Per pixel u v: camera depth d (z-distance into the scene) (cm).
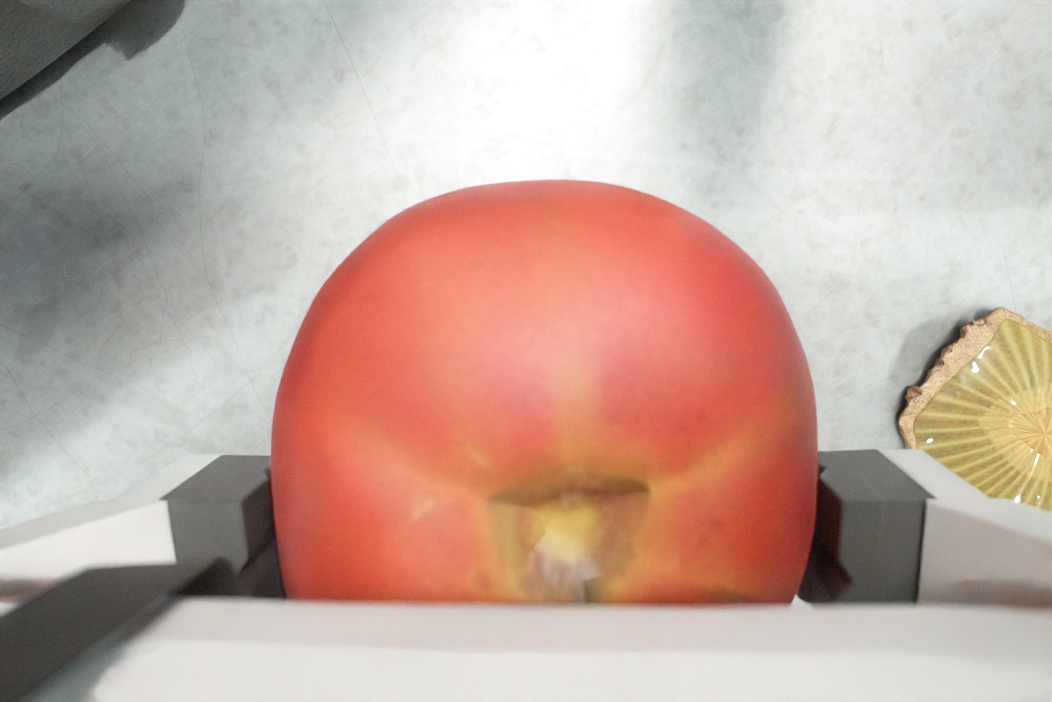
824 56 10.9
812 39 10.8
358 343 5.9
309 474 6.2
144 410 10.7
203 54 10.1
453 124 10.5
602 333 5.5
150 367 10.6
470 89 10.5
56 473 10.7
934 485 6.9
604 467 5.7
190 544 7.3
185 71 10.1
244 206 10.4
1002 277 11.6
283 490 6.7
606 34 10.6
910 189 11.3
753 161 11.0
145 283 10.5
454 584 5.7
